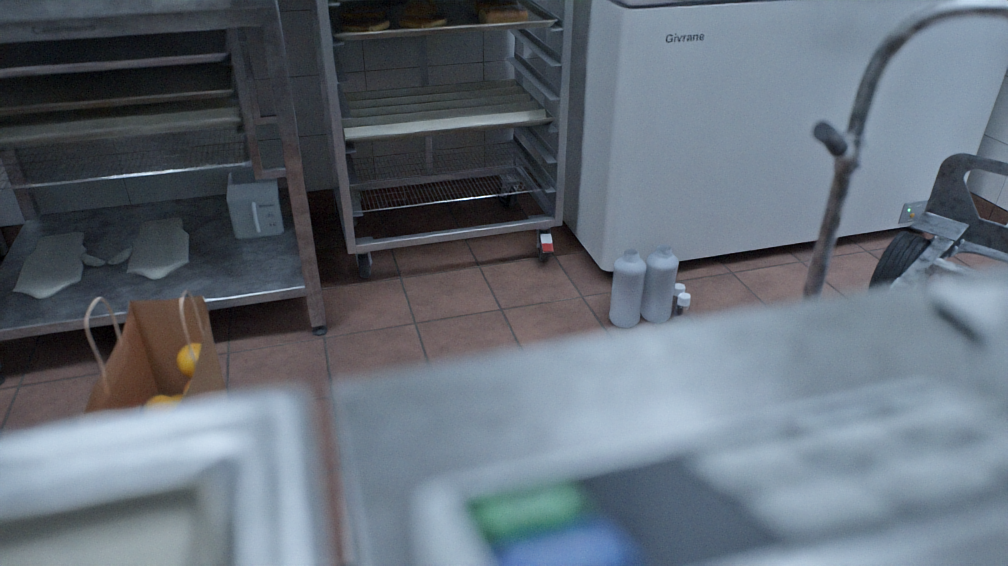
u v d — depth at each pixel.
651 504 0.288
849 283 2.258
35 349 1.970
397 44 2.394
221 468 0.400
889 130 2.239
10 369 1.895
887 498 0.264
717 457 0.317
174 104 1.795
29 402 1.788
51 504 0.354
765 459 0.309
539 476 0.327
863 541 0.245
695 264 2.352
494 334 2.030
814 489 0.278
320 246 2.445
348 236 2.118
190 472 0.371
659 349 0.488
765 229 2.305
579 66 2.161
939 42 2.122
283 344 1.992
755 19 1.923
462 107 2.269
